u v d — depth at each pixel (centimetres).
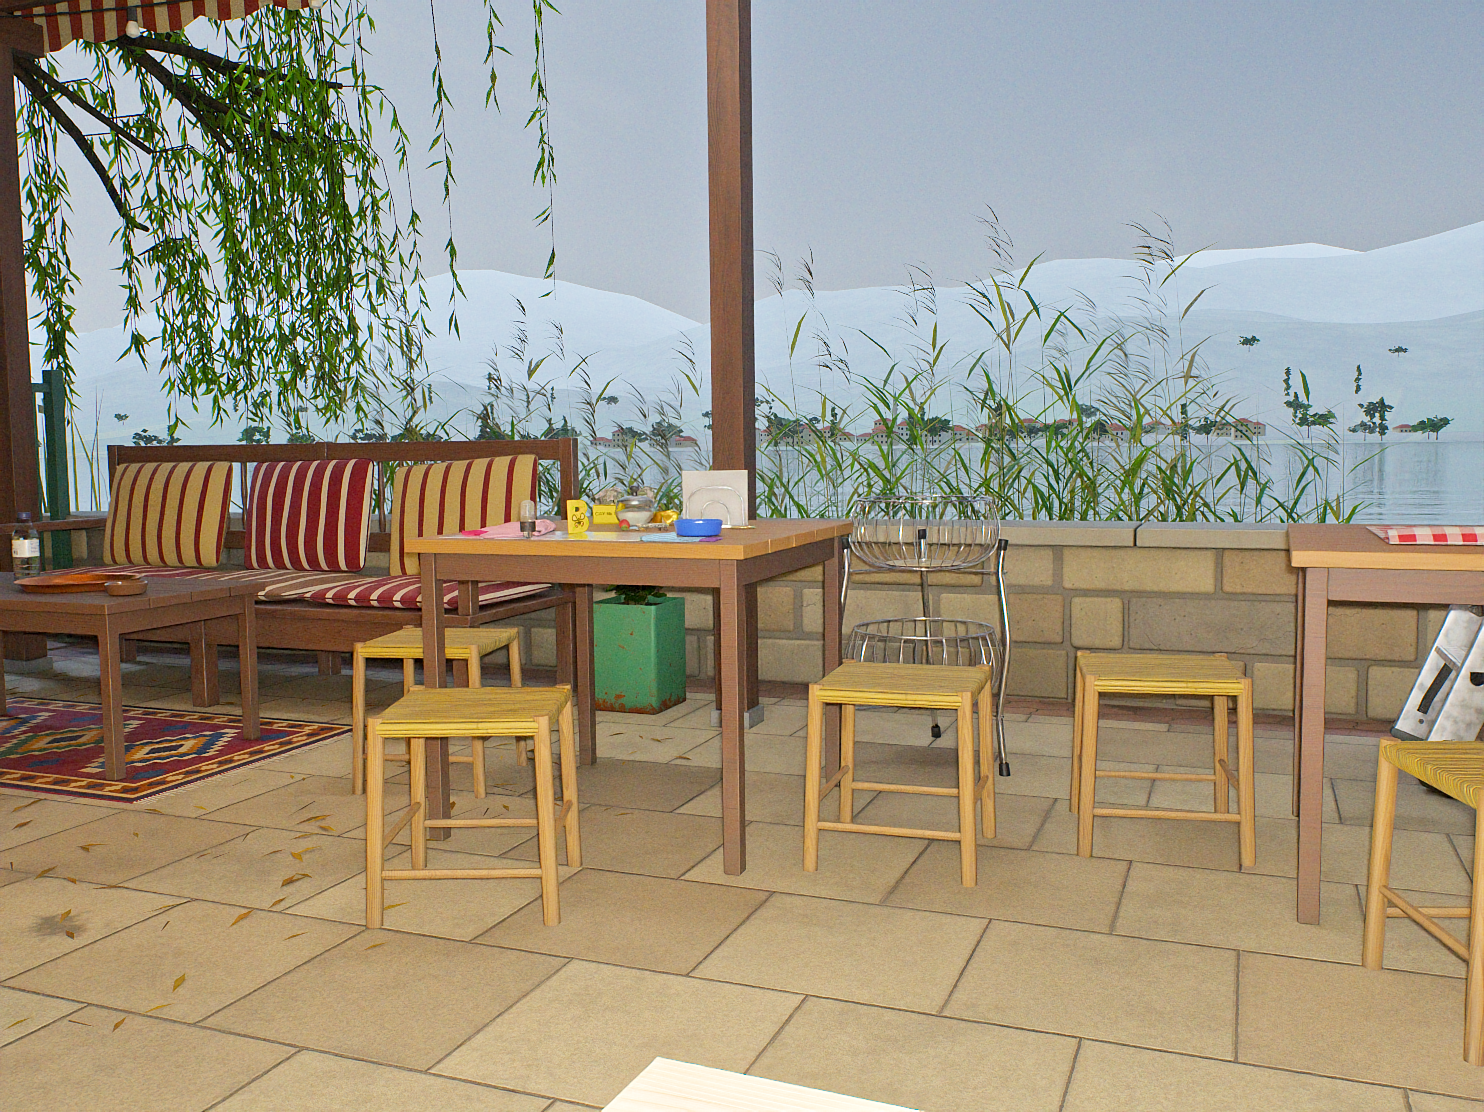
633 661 392.2
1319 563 208.4
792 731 366.6
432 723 217.4
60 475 551.0
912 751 340.9
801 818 280.7
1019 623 406.7
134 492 481.9
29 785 314.3
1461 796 170.3
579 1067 168.9
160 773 324.6
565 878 243.3
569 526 271.6
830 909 225.4
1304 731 213.3
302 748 352.7
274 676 466.8
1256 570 378.8
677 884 239.2
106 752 318.0
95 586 340.1
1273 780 307.5
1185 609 387.7
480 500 424.1
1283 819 275.8
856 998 189.0
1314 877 214.6
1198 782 306.5
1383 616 367.6
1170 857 251.4
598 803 294.5
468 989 193.7
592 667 329.1
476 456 438.7
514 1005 188.0
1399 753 188.5
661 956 205.4
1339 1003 185.4
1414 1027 177.5
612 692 395.9
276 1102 160.7
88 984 197.2
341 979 198.0
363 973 200.2
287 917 224.7
